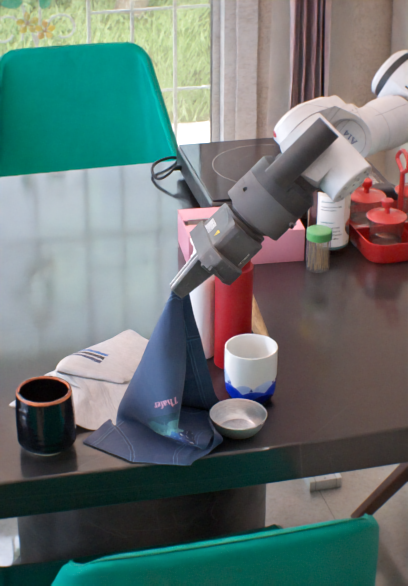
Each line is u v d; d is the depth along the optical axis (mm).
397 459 1856
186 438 1776
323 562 1473
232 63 3965
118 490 1768
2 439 1812
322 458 1824
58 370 1913
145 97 3147
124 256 2331
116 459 1770
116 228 2437
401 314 2135
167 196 2569
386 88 1840
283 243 2292
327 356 2015
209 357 2008
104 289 2217
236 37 3923
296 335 2074
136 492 1777
